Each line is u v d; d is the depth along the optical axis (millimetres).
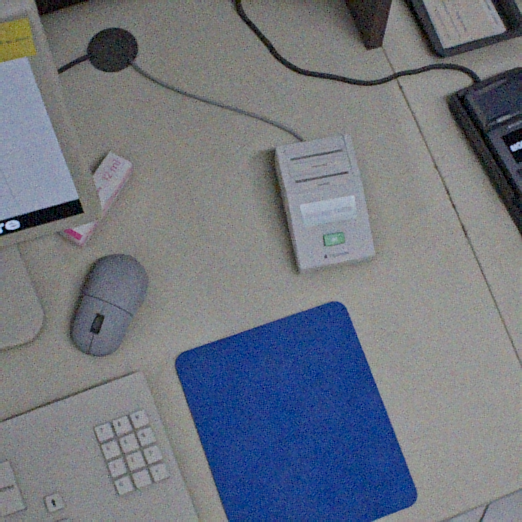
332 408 1049
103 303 1047
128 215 1118
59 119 845
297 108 1161
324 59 1182
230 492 1021
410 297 1091
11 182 908
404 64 1181
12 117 821
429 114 1161
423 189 1131
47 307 1084
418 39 1192
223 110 1160
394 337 1077
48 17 1198
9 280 1077
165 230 1113
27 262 1100
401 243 1111
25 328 1060
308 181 1076
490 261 1105
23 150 869
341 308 1083
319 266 1080
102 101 1162
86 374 1062
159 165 1137
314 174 1079
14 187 917
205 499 1022
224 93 1166
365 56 1184
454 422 1049
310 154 1086
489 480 1029
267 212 1121
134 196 1125
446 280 1098
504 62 1184
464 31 1191
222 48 1185
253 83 1171
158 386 1059
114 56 1178
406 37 1193
